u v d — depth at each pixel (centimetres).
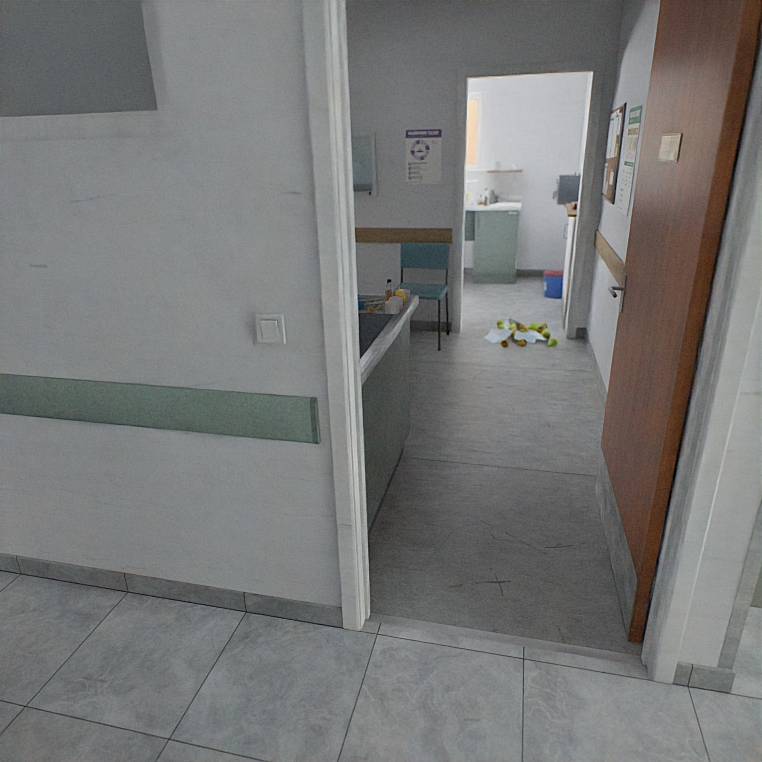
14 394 195.7
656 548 177.9
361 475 183.3
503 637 197.0
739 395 142.7
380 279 518.4
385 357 244.6
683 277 155.7
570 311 488.8
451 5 426.7
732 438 147.1
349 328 163.1
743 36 126.1
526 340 488.8
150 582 216.9
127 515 207.8
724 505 154.4
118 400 186.2
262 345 168.6
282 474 184.7
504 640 195.8
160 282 168.5
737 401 143.4
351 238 155.2
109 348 181.7
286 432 175.8
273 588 204.7
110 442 196.5
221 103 145.1
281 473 184.6
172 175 155.3
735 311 134.6
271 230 154.7
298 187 148.6
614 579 220.4
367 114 468.6
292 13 133.6
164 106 151.7
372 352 216.5
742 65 128.1
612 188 385.6
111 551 216.9
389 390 256.9
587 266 473.5
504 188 700.9
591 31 412.9
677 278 161.3
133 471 199.1
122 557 216.8
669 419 161.7
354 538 186.6
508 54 430.0
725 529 156.9
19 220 171.7
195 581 212.5
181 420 183.3
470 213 715.2
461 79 442.0
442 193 478.2
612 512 231.3
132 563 216.8
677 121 171.0
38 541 224.4
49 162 162.2
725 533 157.3
